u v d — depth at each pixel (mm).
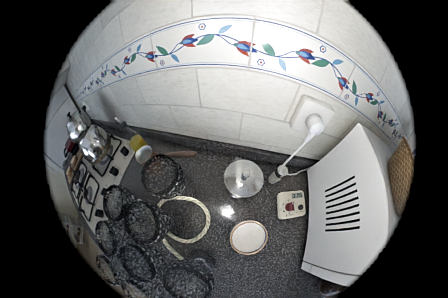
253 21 94
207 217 259
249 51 139
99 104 301
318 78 137
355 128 144
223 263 186
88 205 170
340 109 163
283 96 194
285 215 252
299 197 281
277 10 68
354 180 129
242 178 264
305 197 299
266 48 128
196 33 119
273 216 271
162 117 317
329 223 154
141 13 59
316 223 200
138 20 71
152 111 300
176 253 181
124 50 122
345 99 140
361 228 62
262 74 169
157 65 172
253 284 137
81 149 176
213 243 223
